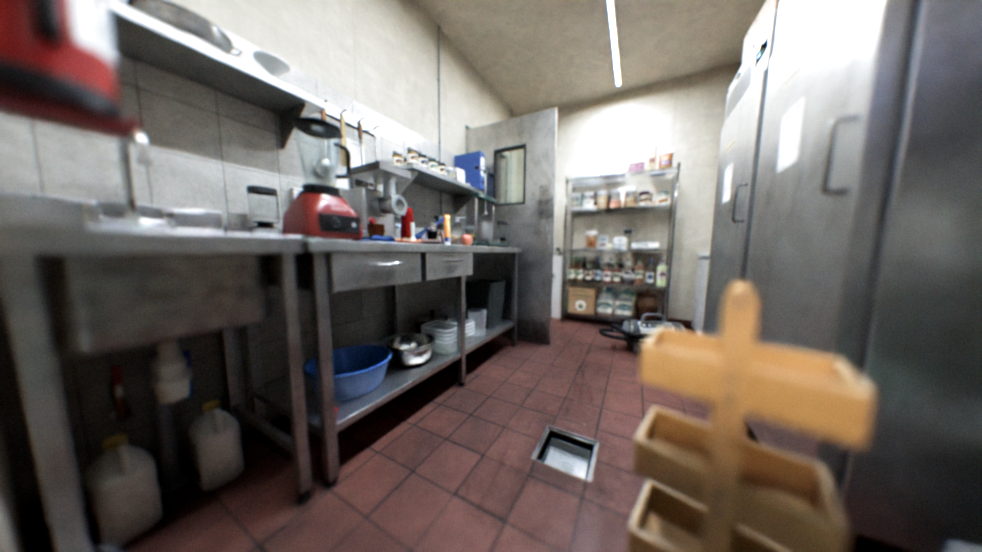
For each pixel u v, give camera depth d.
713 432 0.432
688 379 0.460
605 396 1.550
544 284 2.363
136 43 0.820
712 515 0.442
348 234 0.991
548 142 2.229
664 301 2.991
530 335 2.473
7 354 0.733
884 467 0.668
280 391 1.163
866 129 0.636
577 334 2.714
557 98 3.180
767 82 1.165
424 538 0.775
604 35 2.250
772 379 0.390
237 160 1.136
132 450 0.788
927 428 0.630
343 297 1.591
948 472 0.621
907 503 0.655
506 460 1.068
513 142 2.376
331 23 1.439
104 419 0.880
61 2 0.365
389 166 1.300
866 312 0.668
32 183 0.750
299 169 1.345
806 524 0.377
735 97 1.618
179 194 0.997
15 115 0.723
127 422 0.921
